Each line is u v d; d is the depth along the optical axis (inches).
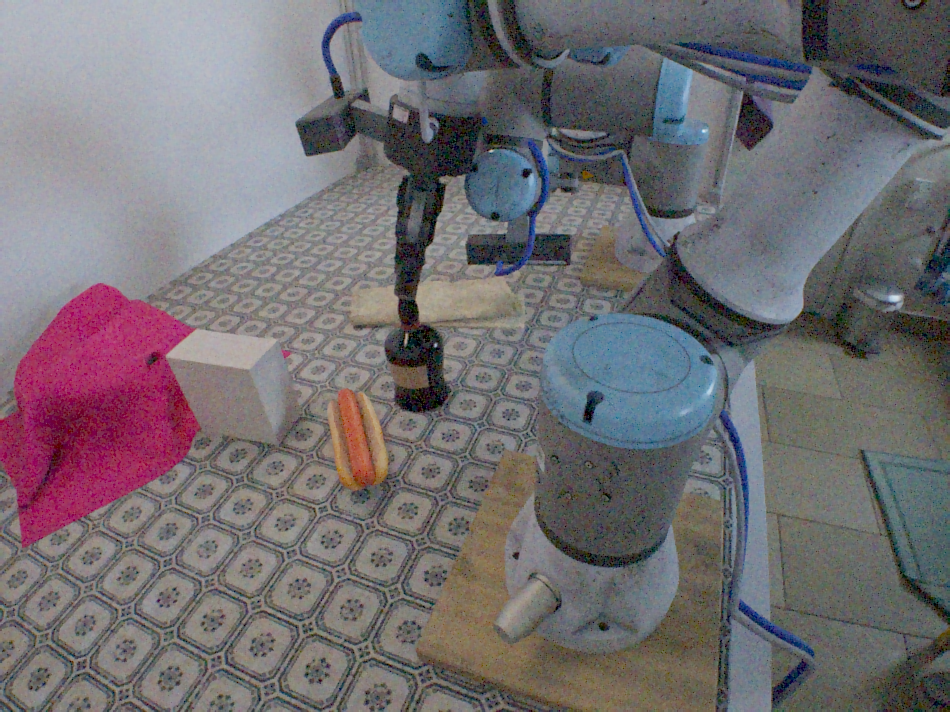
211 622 14.56
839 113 8.56
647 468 9.55
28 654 13.44
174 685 13.04
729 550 16.03
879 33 5.20
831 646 43.49
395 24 8.56
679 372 9.63
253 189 37.63
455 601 14.41
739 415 21.12
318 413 21.87
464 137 15.06
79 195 25.37
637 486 9.87
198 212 33.30
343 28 42.87
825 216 9.71
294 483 18.85
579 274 31.01
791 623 45.64
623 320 11.09
